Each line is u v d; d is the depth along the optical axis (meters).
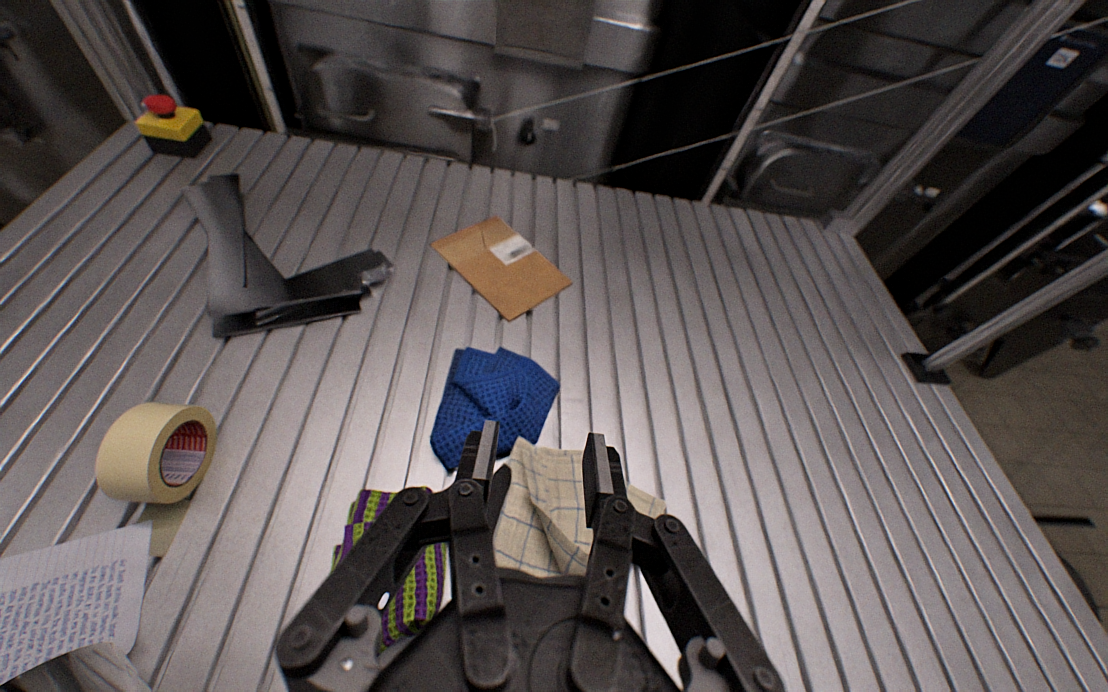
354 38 0.923
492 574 0.122
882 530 0.567
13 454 0.439
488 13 0.868
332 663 0.109
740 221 0.928
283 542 0.434
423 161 0.853
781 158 1.081
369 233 0.710
